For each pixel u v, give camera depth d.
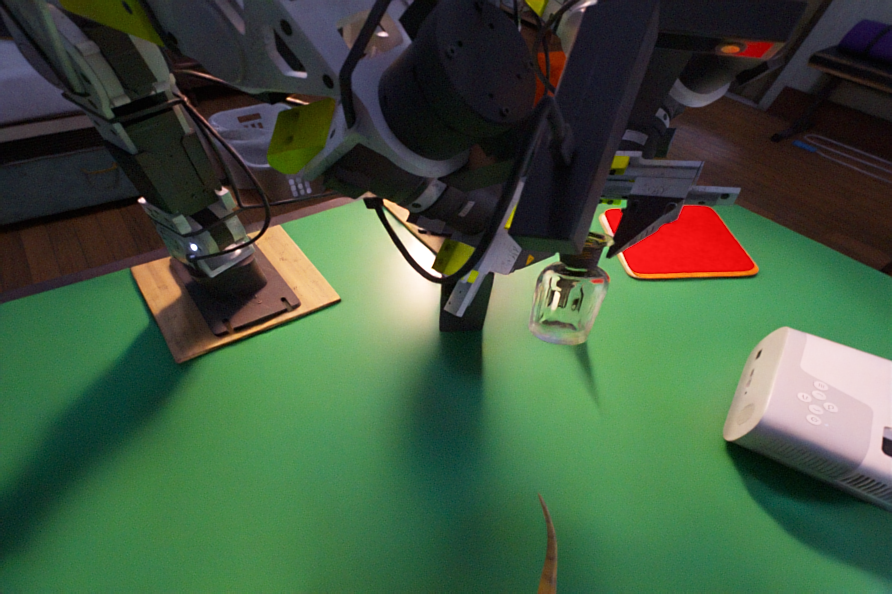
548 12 0.450
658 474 0.521
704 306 0.690
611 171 0.395
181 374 0.600
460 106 0.187
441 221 0.311
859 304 0.696
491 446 0.537
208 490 0.504
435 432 0.547
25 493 0.505
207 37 0.228
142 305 0.678
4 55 1.657
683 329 0.660
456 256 0.311
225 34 0.219
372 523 0.482
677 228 0.800
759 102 2.768
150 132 0.427
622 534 0.480
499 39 0.200
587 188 0.187
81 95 0.372
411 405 0.571
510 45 0.204
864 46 2.111
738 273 0.729
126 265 0.736
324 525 0.481
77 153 1.821
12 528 0.483
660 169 0.388
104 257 1.869
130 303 0.680
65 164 1.832
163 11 0.247
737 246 0.768
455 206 0.294
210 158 2.077
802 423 0.480
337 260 0.750
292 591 0.445
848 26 2.290
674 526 0.487
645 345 0.640
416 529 0.478
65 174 1.858
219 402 0.573
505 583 0.450
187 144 0.459
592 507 0.496
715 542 0.479
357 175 0.260
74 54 0.343
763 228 0.811
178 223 0.507
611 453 0.535
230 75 0.240
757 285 0.720
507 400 0.578
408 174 0.268
